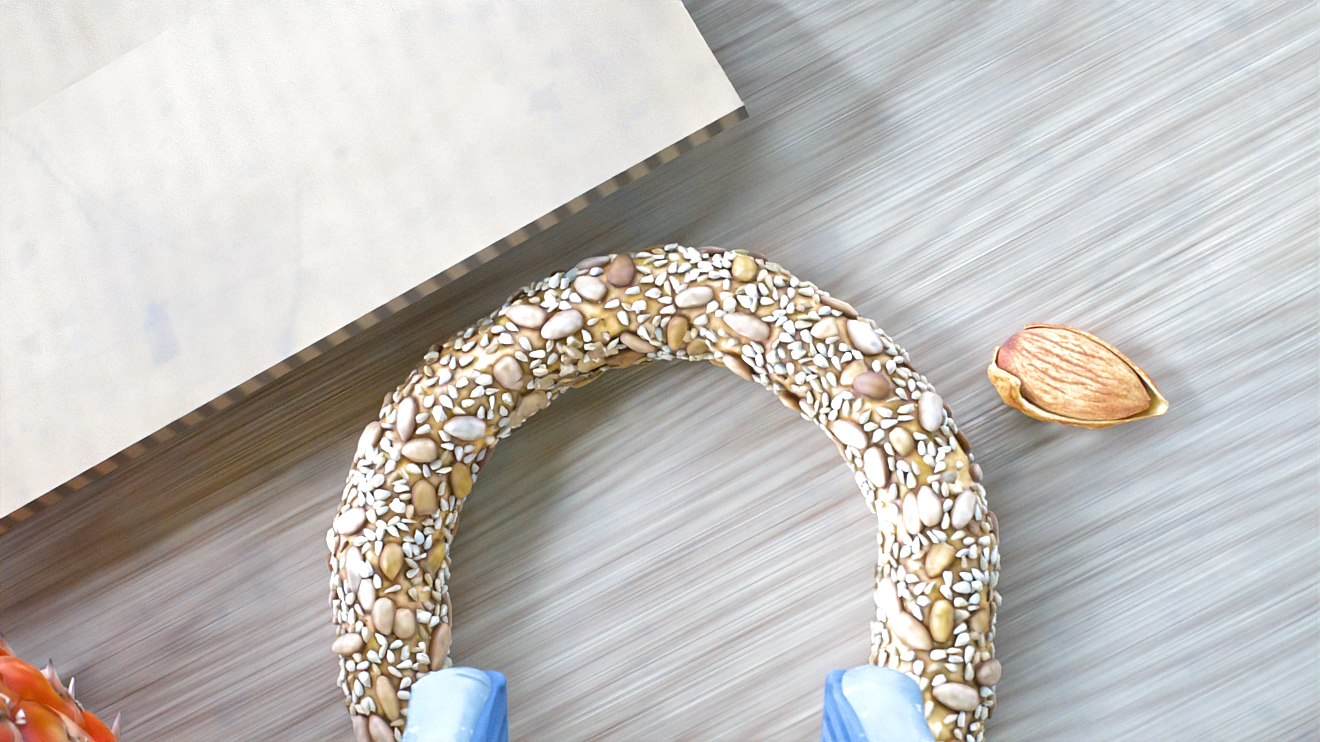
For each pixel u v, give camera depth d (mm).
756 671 287
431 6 312
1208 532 279
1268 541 277
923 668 265
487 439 292
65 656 310
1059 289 292
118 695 306
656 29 295
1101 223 293
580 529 298
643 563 294
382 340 312
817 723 283
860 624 286
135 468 315
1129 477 283
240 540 308
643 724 289
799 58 309
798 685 285
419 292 289
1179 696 274
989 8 305
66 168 321
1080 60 300
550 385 291
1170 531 280
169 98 321
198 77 321
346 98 308
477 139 296
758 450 295
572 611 295
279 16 322
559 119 293
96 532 314
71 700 268
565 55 298
